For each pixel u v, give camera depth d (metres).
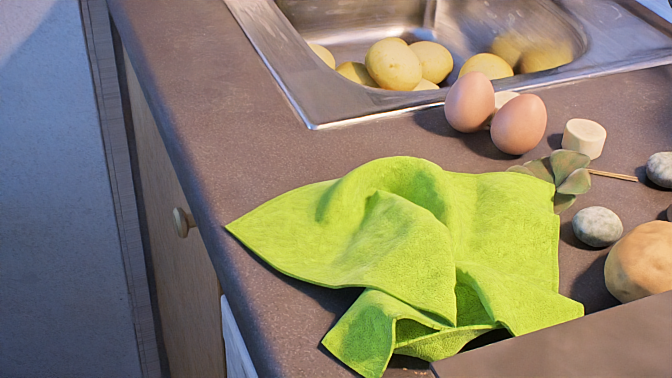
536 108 0.634
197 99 0.720
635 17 0.887
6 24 1.048
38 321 1.404
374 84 0.950
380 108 0.713
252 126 0.689
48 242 1.285
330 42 1.113
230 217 0.591
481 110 0.663
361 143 0.675
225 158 0.650
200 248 0.777
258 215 0.589
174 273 1.039
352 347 0.487
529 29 0.956
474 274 0.510
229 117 0.699
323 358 0.488
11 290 1.360
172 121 0.693
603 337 0.404
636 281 0.500
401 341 0.495
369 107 0.718
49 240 1.282
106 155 1.173
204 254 0.761
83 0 1.022
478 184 0.629
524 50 0.972
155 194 1.060
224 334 0.647
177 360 1.251
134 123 1.129
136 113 1.077
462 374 0.381
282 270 0.540
